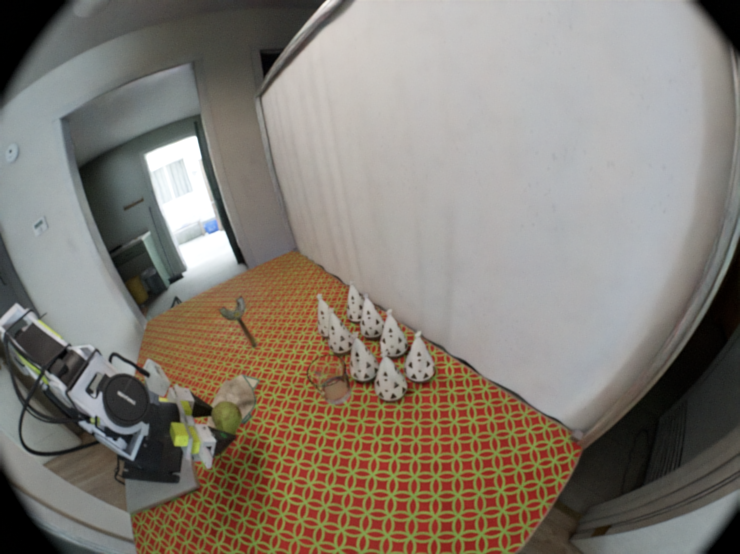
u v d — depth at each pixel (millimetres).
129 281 2504
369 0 243
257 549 204
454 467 327
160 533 169
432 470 329
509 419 381
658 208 136
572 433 308
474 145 290
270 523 251
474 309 437
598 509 415
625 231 177
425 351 462
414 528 246
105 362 170
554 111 184
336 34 344
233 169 1240
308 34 385
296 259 1125
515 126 228
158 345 672
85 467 530
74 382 114
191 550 165
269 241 1580
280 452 376
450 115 288
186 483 275
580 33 106
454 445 362
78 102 378
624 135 135
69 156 493
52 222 516
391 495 300
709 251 95
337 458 366
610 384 239
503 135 248
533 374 371
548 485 251
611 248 198
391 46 285
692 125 67
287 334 678
